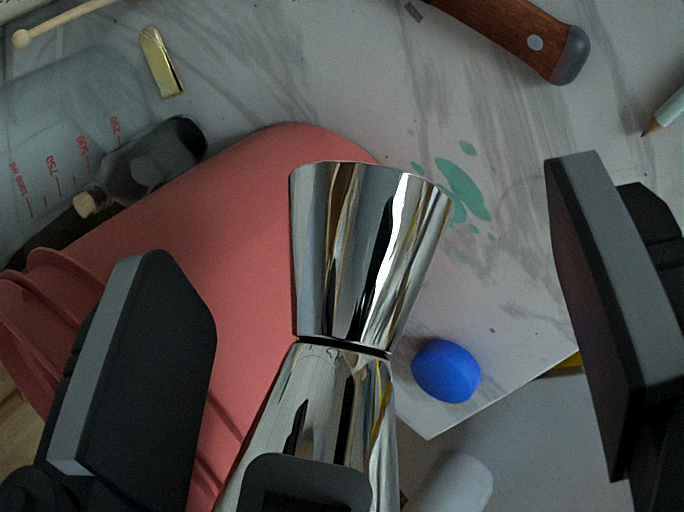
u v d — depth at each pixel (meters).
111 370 0.067
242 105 0.351
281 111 0.335
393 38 0.264
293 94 0.322
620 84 0.213
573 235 0.061
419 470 0.863
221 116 0.368
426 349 0.362
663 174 0.222
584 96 0.226
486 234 0.300
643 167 0.227
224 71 0.342
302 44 0.297
